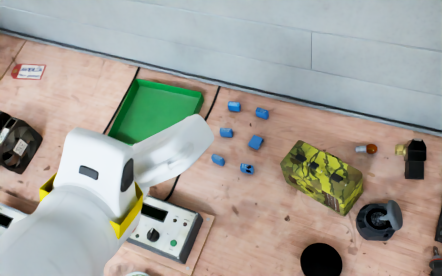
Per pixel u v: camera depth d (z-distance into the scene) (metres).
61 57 1.352
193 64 1.160
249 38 0.964
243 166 1.026
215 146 1.098
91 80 1.285
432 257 0.882
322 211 0.968
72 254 0.370
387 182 0.965
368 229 0.890
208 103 1.159
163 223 0.972
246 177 1.043
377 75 0.905
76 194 0.410
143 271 0.999
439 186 0.938
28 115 1.279
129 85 1.237
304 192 0.974
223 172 1.062
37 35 1.396
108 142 0.409
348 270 0.905
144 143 0.516
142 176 0.449
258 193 1.019
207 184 1.058
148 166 0.462
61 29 1.292
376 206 0.906
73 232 0.382
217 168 1.070
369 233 0.893
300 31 0.878
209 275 0.962
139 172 0.471
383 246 0.910
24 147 1.171
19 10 1.295
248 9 0.882
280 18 0.868
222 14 0.929
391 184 0.961
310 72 0.986
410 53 0.815
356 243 0.924
